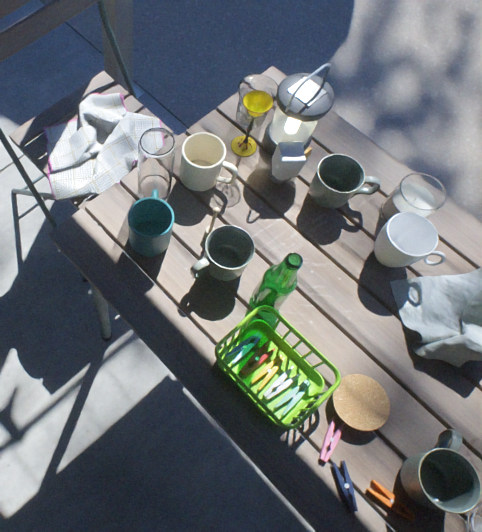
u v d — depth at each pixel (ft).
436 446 2.781
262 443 2.928
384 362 3.097
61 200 4.644
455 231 3.439
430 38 7.272
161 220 3.440
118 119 4.813
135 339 5.603
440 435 2.790
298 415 2.985
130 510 4.919
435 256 3.369
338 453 2.896
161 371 5.453
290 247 3.425
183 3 7.694
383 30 7.359
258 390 3.028
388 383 3.045
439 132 6.611
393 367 3.083
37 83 7.130
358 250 3.402
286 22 7.476
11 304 5.809
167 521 4.872
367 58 7.153
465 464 2.623
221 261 3.342
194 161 3.699
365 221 3.489
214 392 3.052
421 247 3.225
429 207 3.321
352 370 3.082
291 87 3.295
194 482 5.003
